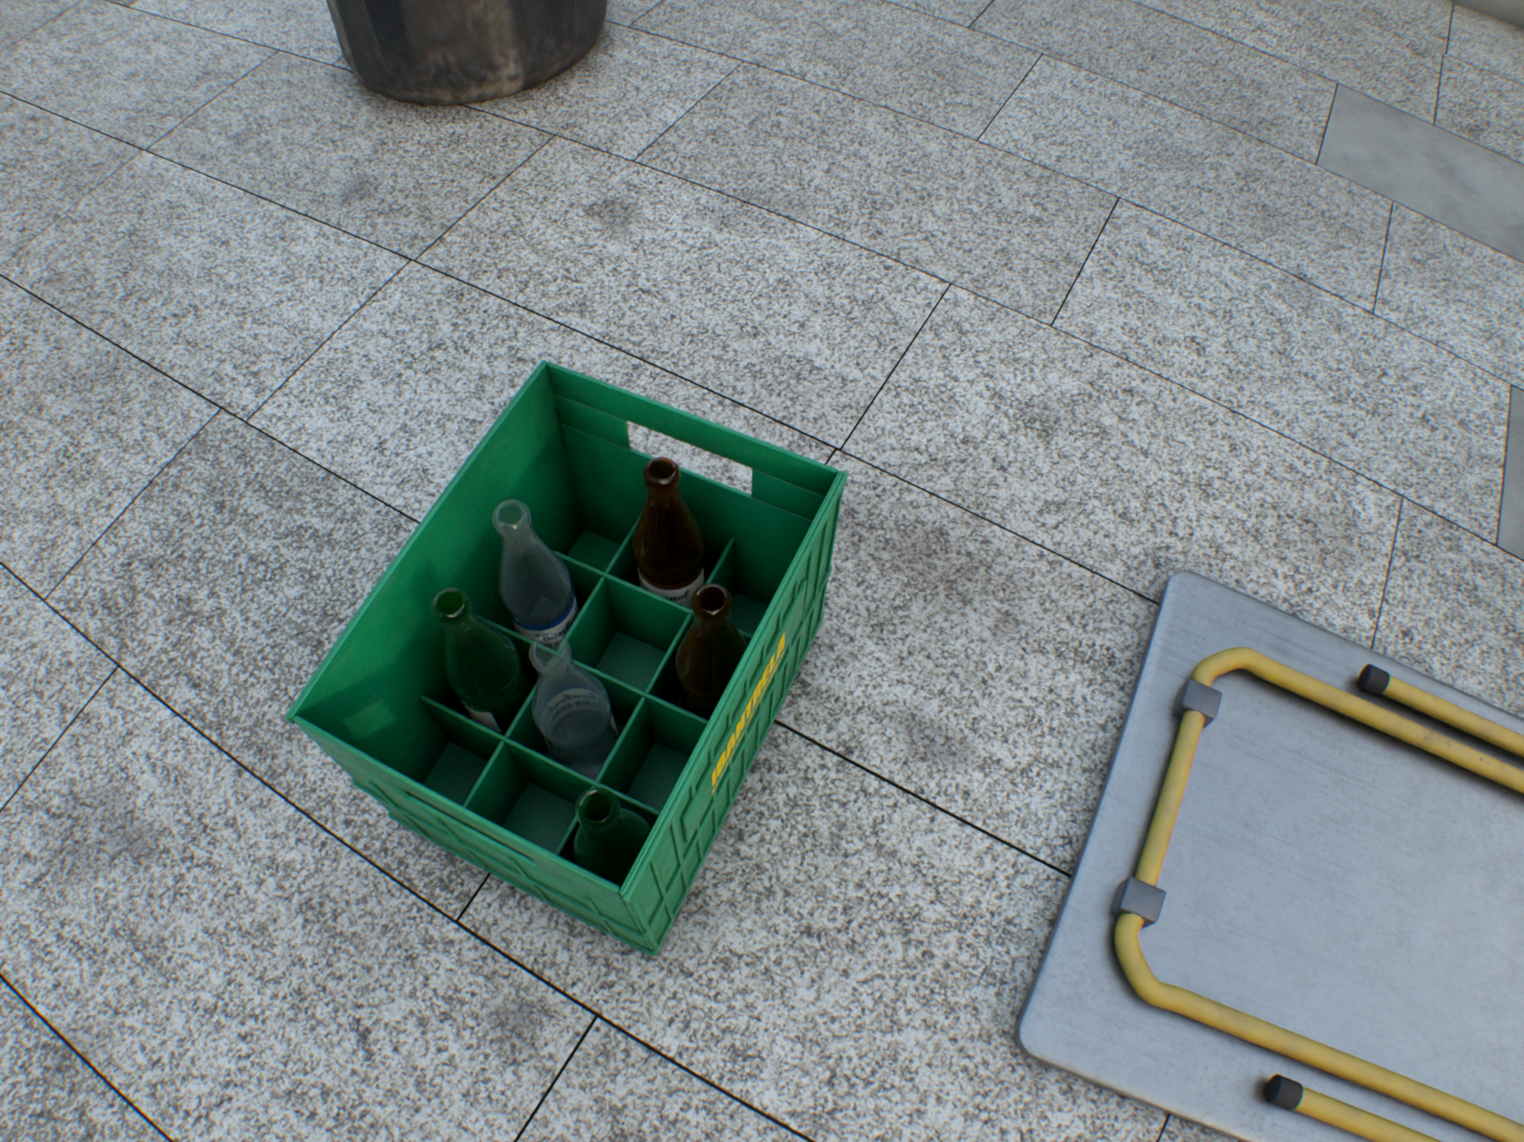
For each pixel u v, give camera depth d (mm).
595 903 652
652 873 617
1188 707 841
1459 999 722
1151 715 863
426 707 785
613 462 837
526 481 808
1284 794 823
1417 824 804
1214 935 761
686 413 735
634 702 796
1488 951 742
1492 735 826
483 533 772
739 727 688
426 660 761
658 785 842
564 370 756
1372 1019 718
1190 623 910
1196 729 831
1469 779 825
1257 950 753
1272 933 760
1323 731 853
